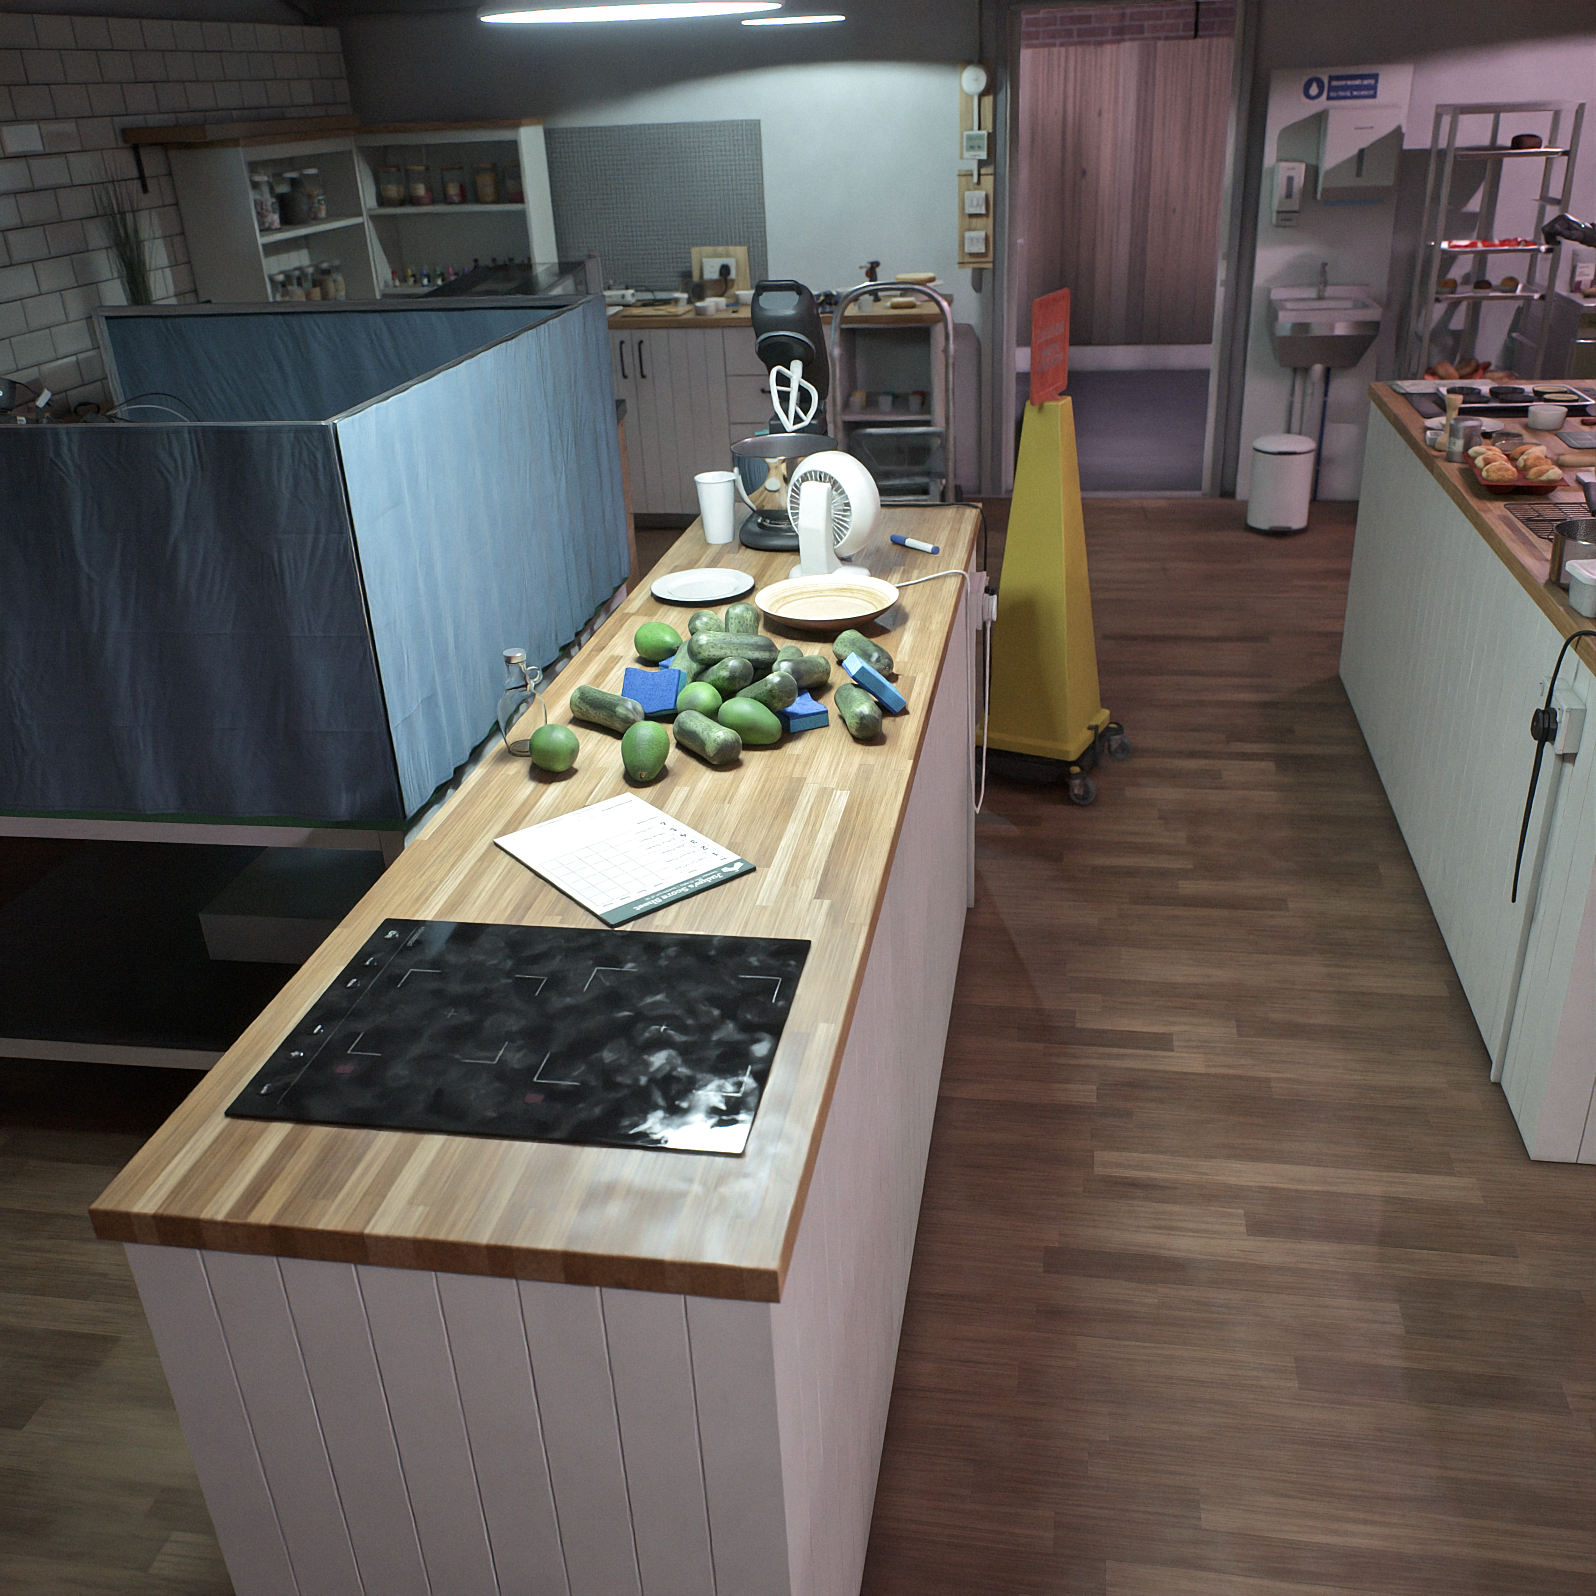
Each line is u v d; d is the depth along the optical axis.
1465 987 3.170
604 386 3.445
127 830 2.598
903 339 6.743
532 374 2.982
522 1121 1.429
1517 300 6.334
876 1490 2.126
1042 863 3.775
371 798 2.465
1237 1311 2.400
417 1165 1.383
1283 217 6.144
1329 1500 2.079
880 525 3.271
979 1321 2.404
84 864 3.484
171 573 2.336
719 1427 1.353
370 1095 1.476
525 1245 1.281
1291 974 3.270
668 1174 1.356
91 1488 2.188
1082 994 3.236
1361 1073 2.943
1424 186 6.204
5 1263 2.625
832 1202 1.610
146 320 3.643
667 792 2.087
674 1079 1.478
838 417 5.101
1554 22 5.877
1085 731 4.131
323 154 6.163
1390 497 4.127
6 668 2.461
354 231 6.281
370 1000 1.632
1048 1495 2.106
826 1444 1.631
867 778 2.099
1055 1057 3.035
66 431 2.260
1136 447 7.795
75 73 4.884
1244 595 5.579
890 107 6.417
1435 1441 2.159
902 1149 2.314
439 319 3.525
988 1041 3.095
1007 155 6.374
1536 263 5.971
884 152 6.498
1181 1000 3.199
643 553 6.427
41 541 2.353
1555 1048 2.582
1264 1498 2.087
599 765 2.180
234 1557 1.564
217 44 5.664
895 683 2.421
